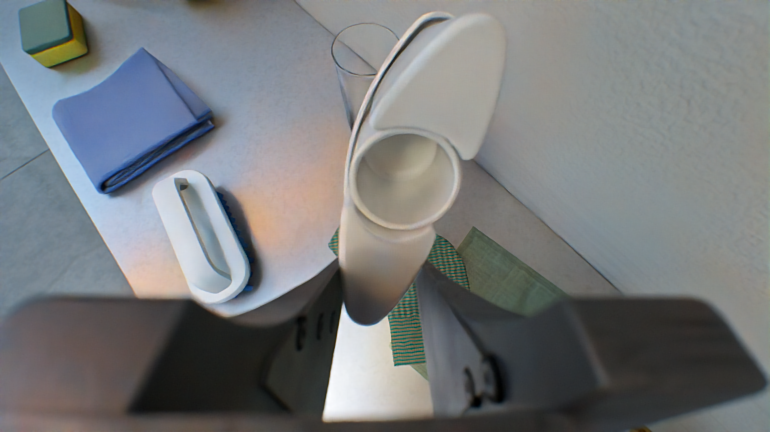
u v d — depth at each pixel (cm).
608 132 22.9
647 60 18.0
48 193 134.3
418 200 14.9
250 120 41.0
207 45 45.4
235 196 37.4
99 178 35.5
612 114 21.8
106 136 37.8
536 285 34.0
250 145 39.8
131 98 39.8
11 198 133.4
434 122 10.2
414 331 31.9
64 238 127.5
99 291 120.5
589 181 27.4
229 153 39.4
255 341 5.2
